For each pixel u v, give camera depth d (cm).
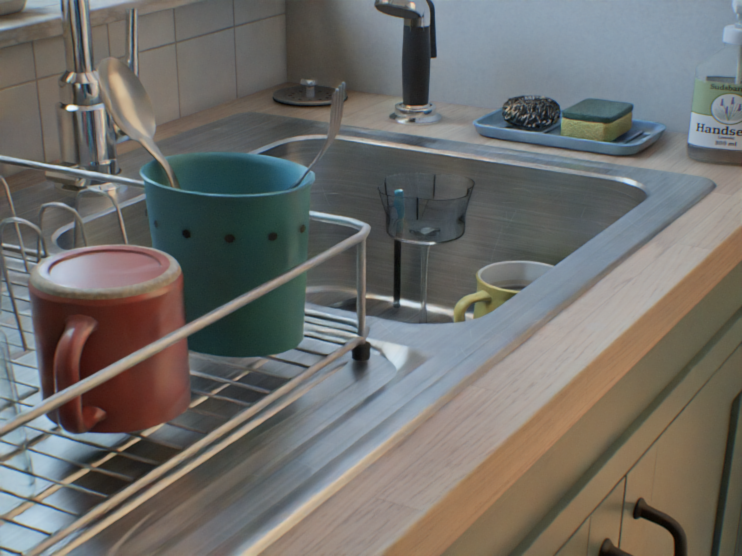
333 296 140.1
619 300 96.4
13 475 73.7
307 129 138.4
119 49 132.7
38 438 77.3
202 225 78.9
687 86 136.4
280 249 80.0
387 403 80.7
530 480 90.5
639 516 111.8
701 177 123.0
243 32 149.5
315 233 139.8
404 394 81.8
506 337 89.4
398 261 135.0
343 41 153.6
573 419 86.1
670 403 113.6
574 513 97.9
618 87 140.0
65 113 114.9
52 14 119.8
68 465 74.7
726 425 137.4
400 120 141.1
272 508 69.4
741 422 139.3
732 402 137.2
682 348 115.8
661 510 122.8
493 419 79.3
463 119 143.2
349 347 85.4
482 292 121.3
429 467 73.9
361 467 73.6
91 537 67.9
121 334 71.1
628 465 107.0
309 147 136.6
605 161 128.9
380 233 137.6
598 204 125.2
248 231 78.7
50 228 109.7
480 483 74.9
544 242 129.1
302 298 83.4
